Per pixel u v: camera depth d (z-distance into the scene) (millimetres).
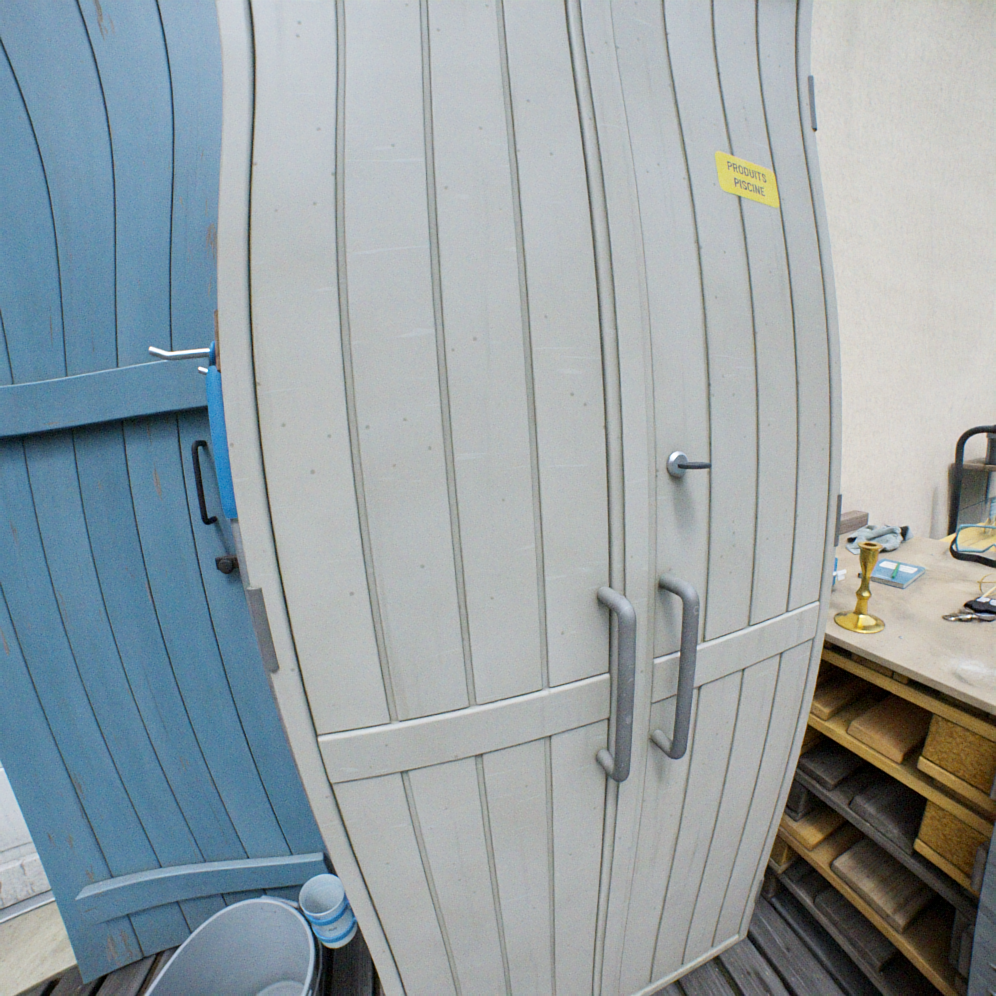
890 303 1150
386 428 321
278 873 695
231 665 648
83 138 470
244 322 277
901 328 1184
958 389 1367
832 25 940
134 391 535
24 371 493
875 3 975
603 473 379
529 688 388
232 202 259
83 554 557
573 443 367
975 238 1295
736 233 391
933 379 1288
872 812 528
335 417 309
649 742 445
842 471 1143
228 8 232
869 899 515
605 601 375
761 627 469
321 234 286
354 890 363
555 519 372
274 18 244
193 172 522
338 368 305
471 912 415
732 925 610
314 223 283
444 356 330
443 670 361
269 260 278
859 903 524
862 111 1020
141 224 514
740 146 380
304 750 330
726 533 433
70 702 571
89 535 557
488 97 302
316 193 279
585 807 434
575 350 356
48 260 481
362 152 283
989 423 1503
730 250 391
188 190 525
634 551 390
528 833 417
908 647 509
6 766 552
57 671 560
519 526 363
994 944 394
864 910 518
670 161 358
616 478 379
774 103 388
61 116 460
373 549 330
